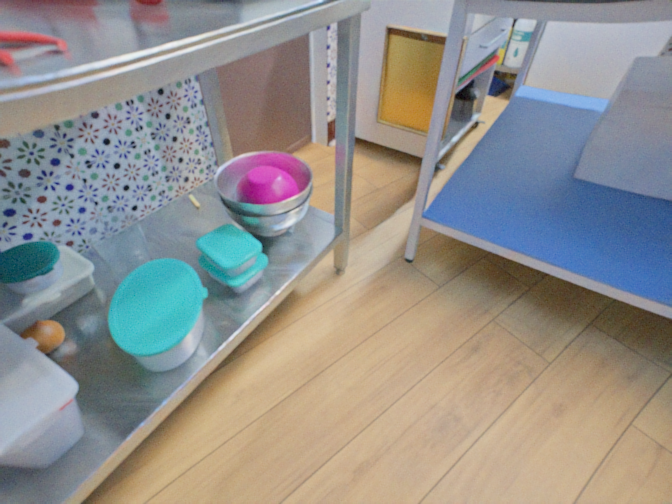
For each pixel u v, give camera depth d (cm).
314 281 134.5
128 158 115.5
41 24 53.2
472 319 123.4
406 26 156.0
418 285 133.6
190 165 134.9
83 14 58.4
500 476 91.4
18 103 40.4
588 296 131.0
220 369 110.1
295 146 197.7
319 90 188.9
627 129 126.6
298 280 108.4
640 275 107.1
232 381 107.5
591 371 111.1
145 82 49.5
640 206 129.5
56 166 100.9
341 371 109.7
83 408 79.6
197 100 127.4
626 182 134.6
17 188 96.4
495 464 93.2
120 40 50.9
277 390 105.6
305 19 69.0
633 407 104.5
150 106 115.0
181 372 85.0
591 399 105.3
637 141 127.1
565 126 172.1
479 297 130.0
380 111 178.3
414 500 87.6
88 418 78.2
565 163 149.5
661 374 111.7
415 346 115.9
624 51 204.5
